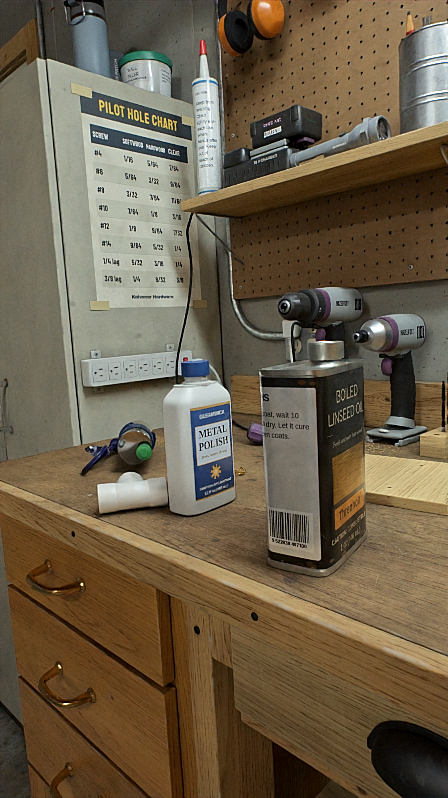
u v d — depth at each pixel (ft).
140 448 2.590
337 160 2.789
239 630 1.673
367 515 1.925
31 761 3.118
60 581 2.530
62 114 3.334
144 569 1.762
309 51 3.403
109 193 3.593
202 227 4.177
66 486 2.497
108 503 2.045
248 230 3.951
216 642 1.814
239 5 3.734
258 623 1.416
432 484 2.097
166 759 2.089
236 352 4.319
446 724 1.074
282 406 1.464
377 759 1.290
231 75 3.866
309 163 2.909
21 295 3.765
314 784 2.636
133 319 3.789
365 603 1.335
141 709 2.170
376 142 2.631
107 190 3.581
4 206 3.763
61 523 2.134
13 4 5.987
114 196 3.620
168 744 2.072
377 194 3.215
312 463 1.443
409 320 2.912
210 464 2.036
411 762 1.222
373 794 1.393
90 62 4.034
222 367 4.421
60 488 2.471
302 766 2.555
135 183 3.729
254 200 3.462
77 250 3.460
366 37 3.132
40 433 3.848
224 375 4.450
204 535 1.824
